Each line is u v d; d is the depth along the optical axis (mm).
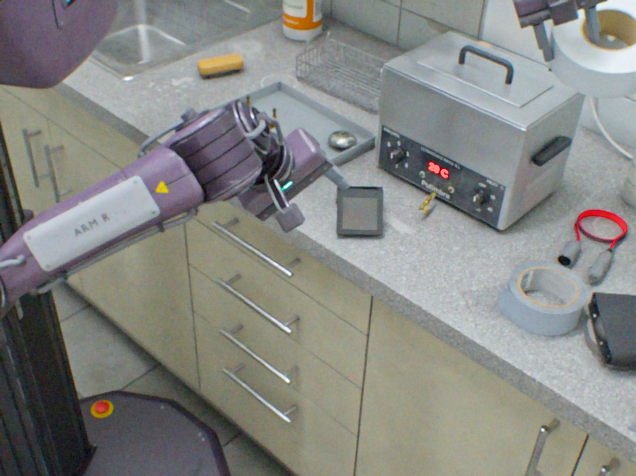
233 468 2059
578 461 1211
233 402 1942
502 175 1285
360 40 1875
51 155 2022
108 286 2156
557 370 1132
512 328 1191
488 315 1210
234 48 1832
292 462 1868
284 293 1554
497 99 1274
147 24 2275
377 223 1328
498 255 1314
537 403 1201
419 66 1350
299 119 1604
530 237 1350
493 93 1281
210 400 2199
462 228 1364
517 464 1299
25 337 1403
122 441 1804
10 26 888
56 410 1574
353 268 1295
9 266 818
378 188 1339
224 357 1864
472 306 1224
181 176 802
